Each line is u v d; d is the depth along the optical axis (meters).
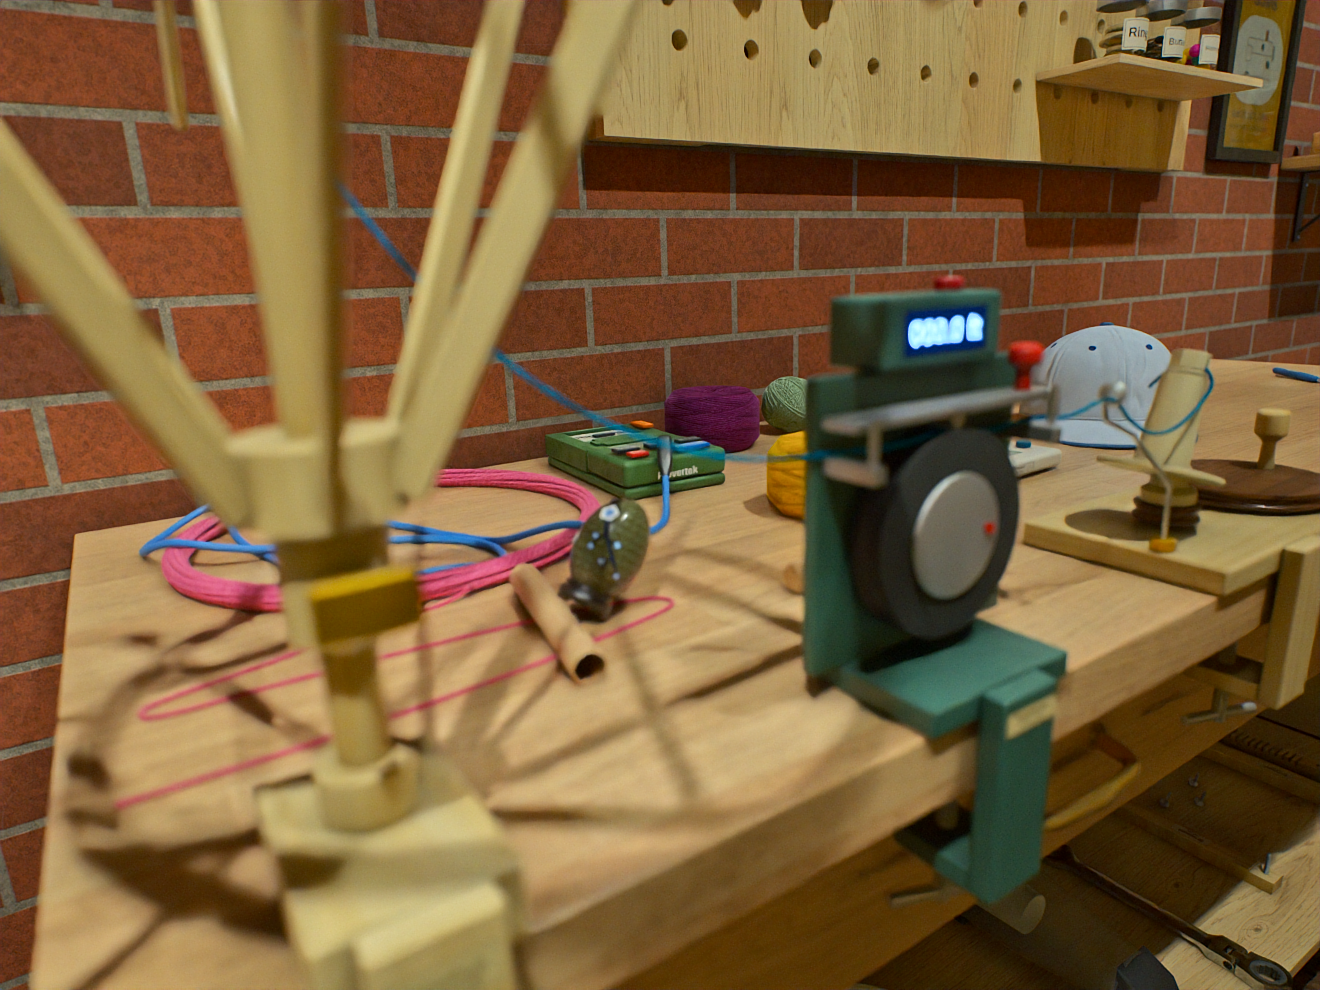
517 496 0.786
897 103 1.093
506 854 0.254
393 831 0.267
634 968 0.293
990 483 0.398
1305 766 1.350
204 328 0.745
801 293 1.118
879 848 0.462
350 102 0.772
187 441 0.211
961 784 0.384
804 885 0.432
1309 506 0.579
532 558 0.574
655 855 0.295
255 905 0.279
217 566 0.621
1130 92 1.345
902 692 0.373
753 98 0.969
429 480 0.245
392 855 0.256
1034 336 1.421
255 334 0.768
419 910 0.233
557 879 0.286
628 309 0.978
